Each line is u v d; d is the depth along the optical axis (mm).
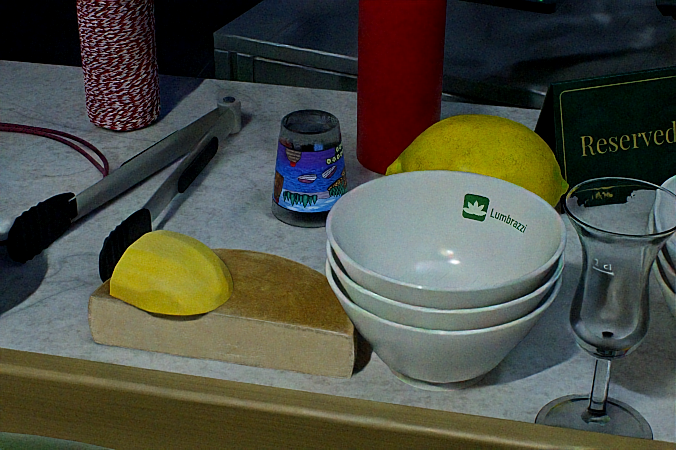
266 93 922
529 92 1026
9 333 652
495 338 566
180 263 621
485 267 633
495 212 635
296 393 511
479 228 639
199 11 3479
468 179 640
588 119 760
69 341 646
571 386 614
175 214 763
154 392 514
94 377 521
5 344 643
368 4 757
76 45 3256
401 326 561
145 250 628
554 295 583
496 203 635
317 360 617
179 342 631
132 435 528
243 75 1143
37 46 3250
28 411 535
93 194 755
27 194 785
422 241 642
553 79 1045
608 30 1145
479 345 567
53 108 898
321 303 630
